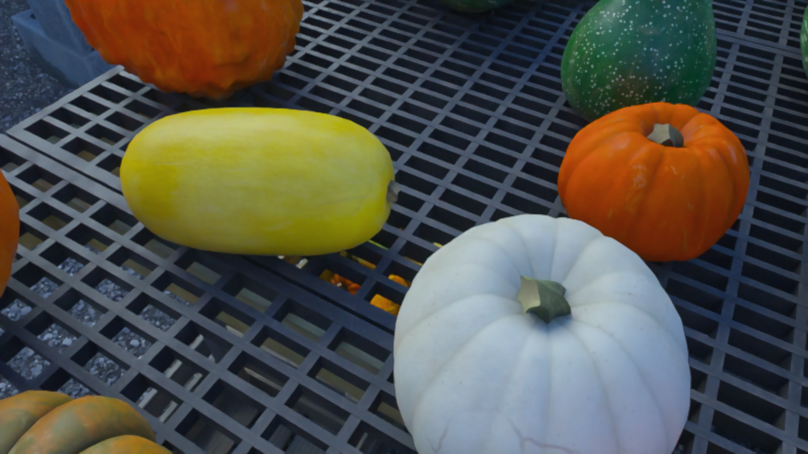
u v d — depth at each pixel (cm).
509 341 26.1
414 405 28.9
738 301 43.8
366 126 59.6
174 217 40.0
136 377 38.9
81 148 57.3
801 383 39.1
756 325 44.1
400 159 54.7
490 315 27.2
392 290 44.4
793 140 57.7
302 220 38.7
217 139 38.9
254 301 46.3
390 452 104.7
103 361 116.0
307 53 67.7
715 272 45.8
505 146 58.2
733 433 38.5
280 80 65.4
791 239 48.7
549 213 50.0
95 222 48.3
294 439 104.5
